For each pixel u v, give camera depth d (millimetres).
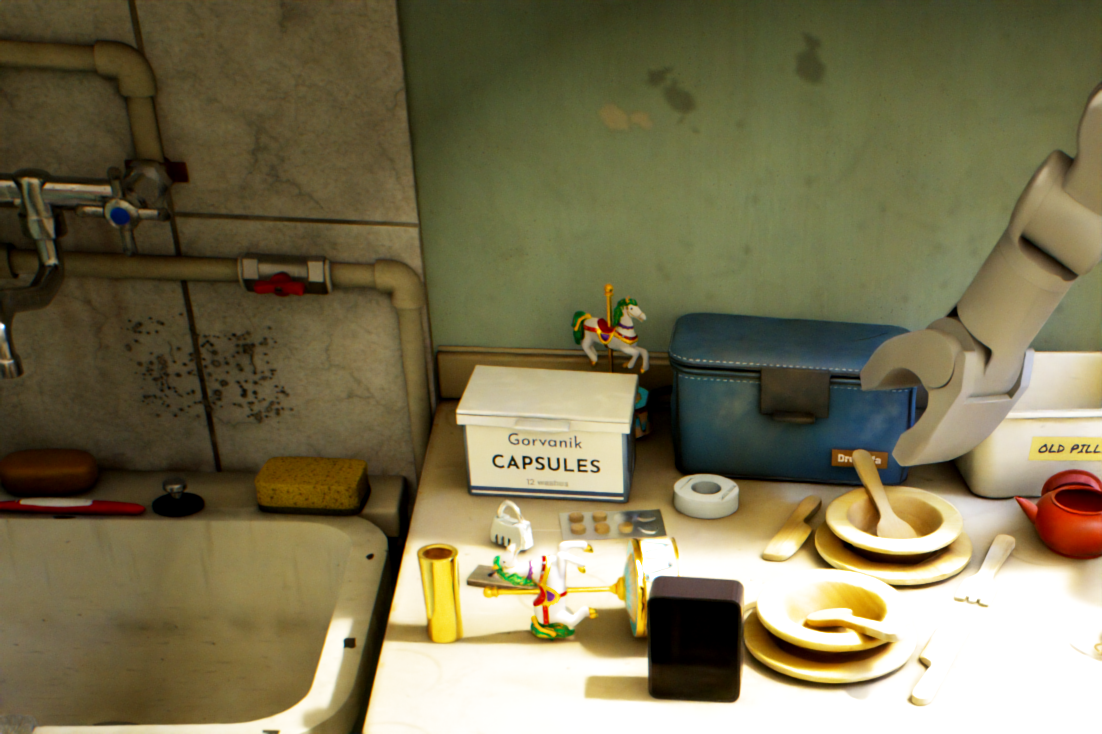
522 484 1379
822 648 1166
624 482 1386
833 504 1352
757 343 1424
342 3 1347
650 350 1562
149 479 1526
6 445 1509
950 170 1511
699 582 1120
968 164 1510
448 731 1093
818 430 1426
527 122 1429
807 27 1422
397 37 1368
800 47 1430
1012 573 1352
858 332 1464
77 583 1475
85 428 1511
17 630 1486
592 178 1464
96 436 1517
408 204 1444
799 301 1558
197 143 1390
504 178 1452
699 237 1509
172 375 1496
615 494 1391
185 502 1478
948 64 1458
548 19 1386
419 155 1430
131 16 1331
